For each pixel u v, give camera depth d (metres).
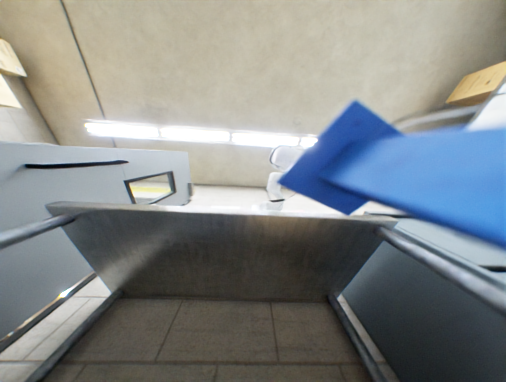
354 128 0.232
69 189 0.546
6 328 0.424
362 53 1.863
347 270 0.531
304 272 0.534
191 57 1.866
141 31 1.743
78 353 0.436
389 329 0.453
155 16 1.682
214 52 1.844
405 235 0.432
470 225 0.083
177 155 1.346
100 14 1.670
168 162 1.205
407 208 0.130
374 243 0.458
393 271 0.457
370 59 1.893
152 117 2.208
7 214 0.408
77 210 0.381
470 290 0.240
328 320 0.568
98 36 1.761
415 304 0.393
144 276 0.537
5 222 0.406
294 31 1.756
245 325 0.534
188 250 0.466
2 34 1.744
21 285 0.446
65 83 1.988
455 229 0.118
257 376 0.413
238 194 2.263
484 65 1.935
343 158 0.234
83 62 1.865
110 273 0.526
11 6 1.633
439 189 0.105
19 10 1.648
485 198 0.084
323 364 0.445
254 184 2.809
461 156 0.106
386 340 0.459
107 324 0.512
